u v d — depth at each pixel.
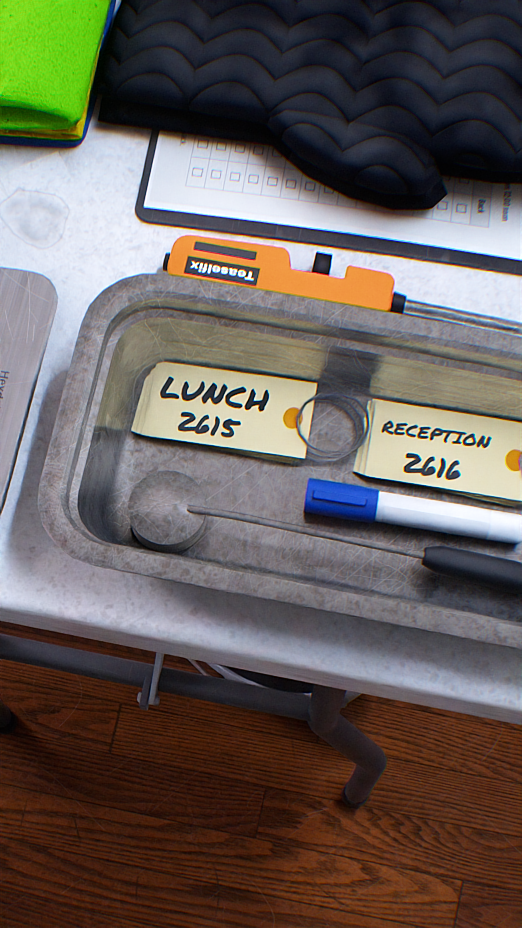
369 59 0.808
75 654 1.114
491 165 0.785
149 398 0.818
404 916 1.444
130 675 1.105
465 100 0.788
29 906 1.493
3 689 1.557
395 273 0.829
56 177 0.873
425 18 0.809
